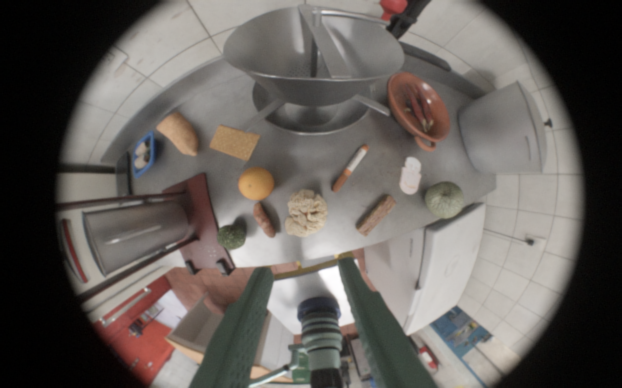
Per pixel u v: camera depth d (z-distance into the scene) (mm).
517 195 223
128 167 178
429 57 79
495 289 267
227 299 1191
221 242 206
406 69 232
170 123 148
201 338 569
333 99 125
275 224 261
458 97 268
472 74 151
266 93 196
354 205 272
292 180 255
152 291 710
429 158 278
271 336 663
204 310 918
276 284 374
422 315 417
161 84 103
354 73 147
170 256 241
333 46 65
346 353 1318
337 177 262
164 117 191
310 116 240
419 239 433
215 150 231
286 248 269
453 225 350
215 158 233
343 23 77
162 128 145
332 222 271
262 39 85
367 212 276
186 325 565
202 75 150
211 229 241
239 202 250
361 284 55
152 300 632
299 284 381
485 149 213
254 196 195
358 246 283
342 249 280
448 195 213
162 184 219
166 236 139
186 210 229
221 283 1160
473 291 429
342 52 130
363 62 126
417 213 290
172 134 159
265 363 395
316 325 280
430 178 284
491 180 330
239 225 255
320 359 171
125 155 160
